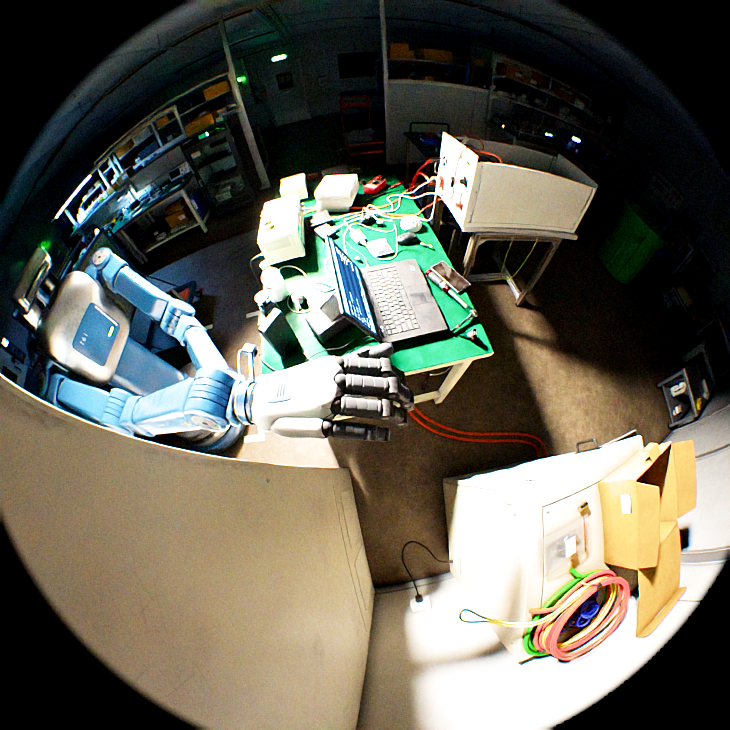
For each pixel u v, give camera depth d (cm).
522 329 166.3
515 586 38.3
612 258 177.9
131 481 11.4
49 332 29.9
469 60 137.4
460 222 104.1
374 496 128.6
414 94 184.3
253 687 7.3
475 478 88.0
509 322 169.1
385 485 130.9
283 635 19.3
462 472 130.9
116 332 61.2
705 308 166.9
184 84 220.7
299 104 426.4
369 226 107.5
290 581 29.5
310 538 45.4
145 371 96.4
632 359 149.4
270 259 96.6
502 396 147.4
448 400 148.9
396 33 237.1
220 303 191.5
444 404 148.0
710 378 82.2
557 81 115.4
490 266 192.4
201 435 119.0
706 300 159.2
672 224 141.7
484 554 60.7
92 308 47.7
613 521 32.5
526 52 195.1
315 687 14.9
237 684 6.3
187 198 191.0
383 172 133.0
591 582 26.1
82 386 37.9
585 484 41.6
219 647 9.2
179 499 16.2
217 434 125.9
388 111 206.4
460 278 90.9
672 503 23.3
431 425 143.4
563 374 150.1
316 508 56.1
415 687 25.5
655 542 16.6
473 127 227.1
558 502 41.2
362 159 294.4
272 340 70.3
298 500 46.3
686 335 135.3
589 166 198.5
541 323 167.8
